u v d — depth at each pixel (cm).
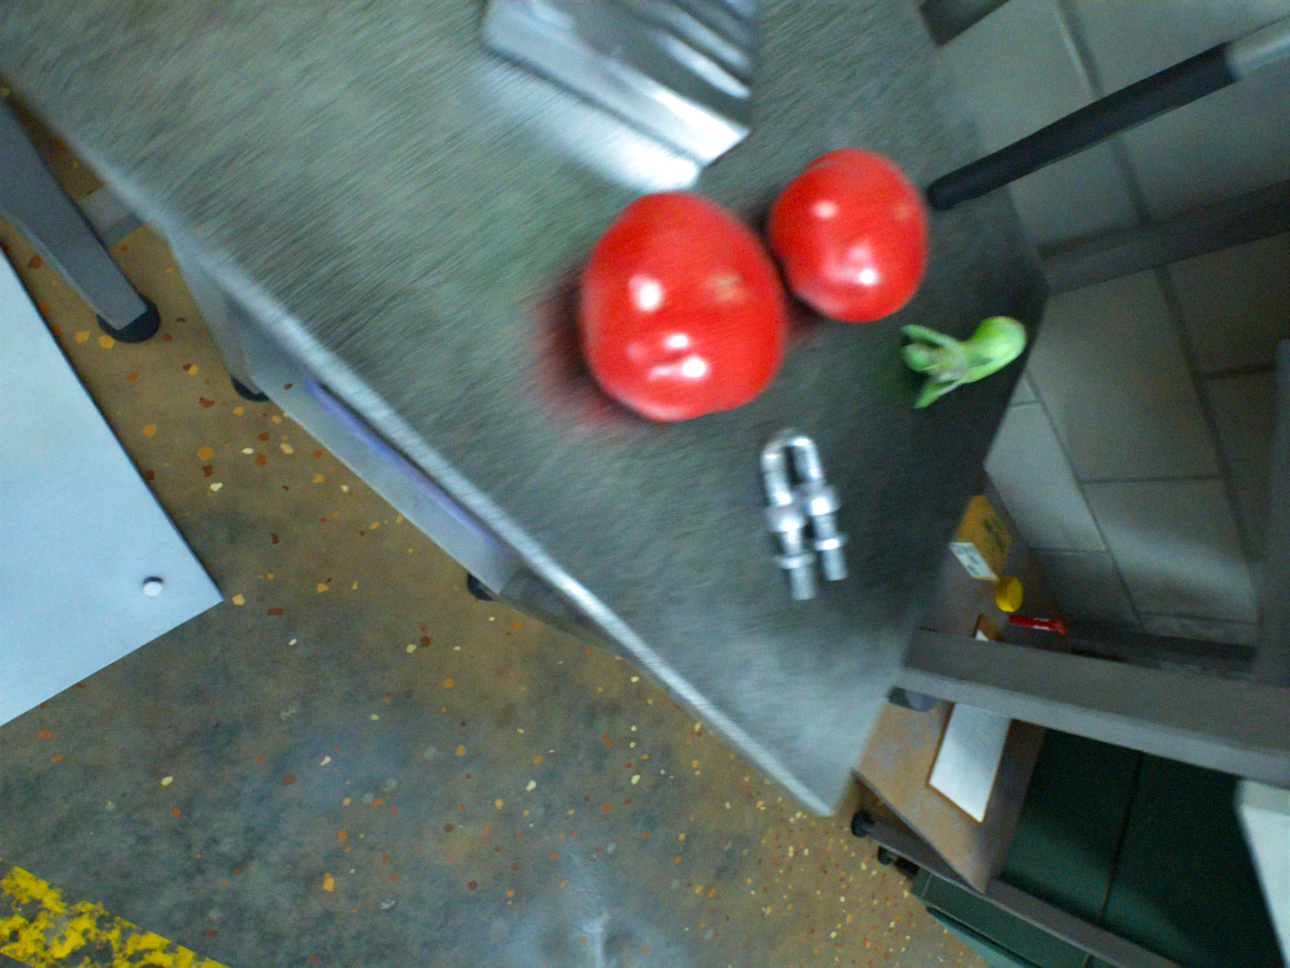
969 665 39.5
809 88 31.6
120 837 57.1
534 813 83.1
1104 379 81.5
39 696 53.6
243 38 16.6
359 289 18.2
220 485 64.8
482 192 20.7
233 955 61.6
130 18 15.0
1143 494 91.4
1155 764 100.2
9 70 13.9
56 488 55.6
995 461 105.9
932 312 37.0
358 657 71.8
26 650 53.3
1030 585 110.8
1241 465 77.7
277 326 17.2
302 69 17.5
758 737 26.5
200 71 15.9
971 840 94.6
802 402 29.4
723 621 25.7
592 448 22.6
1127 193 63.1
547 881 83.4
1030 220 71.8
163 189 15.4
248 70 16.6
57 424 55.9
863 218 24.6
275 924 64.3
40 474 54.9
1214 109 52.8
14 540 53.4
